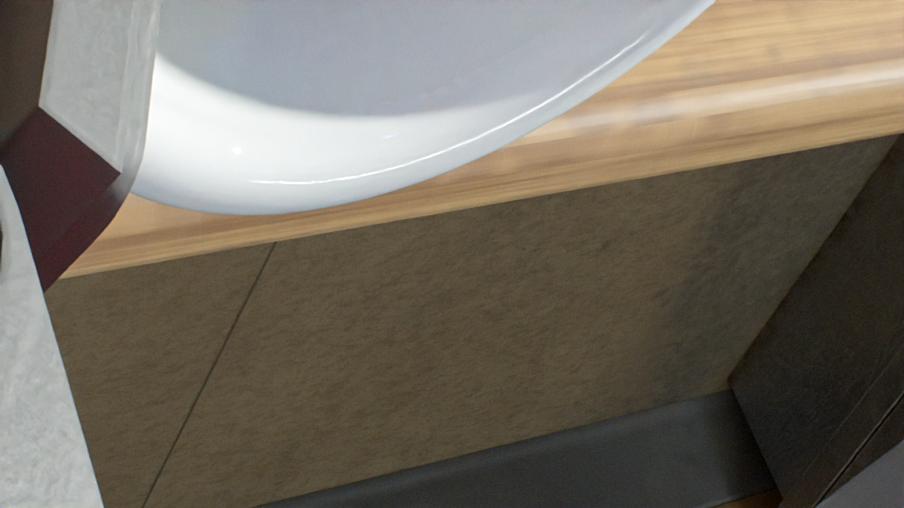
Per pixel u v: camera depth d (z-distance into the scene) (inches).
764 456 105.02
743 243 97.14
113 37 4.77
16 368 4.32
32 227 4.69
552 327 94.21
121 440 84.05
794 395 103.16
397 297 86.26
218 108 9.29
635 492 102.73
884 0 13.57
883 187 97.88
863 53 13.25
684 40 12.62
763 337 104.36
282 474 92.07
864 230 98.96
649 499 102.89
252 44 9.59
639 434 104.48
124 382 81.25
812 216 98.49
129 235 10.56
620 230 90.98
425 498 97.52
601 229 90.16
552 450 101.77
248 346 83.59
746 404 105.62
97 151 4.58
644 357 100.56
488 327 91.51
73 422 4.37
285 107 9.56
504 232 86.62
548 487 100.71
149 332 79.68
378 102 9.79
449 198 11.70
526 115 9.97
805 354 102.39
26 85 4.61
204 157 9.11
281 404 87.89
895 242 97.64
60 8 4.69
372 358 88.74
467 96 9.89
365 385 90.05
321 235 80.53
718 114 12.53
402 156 9.77
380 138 9.72
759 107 12.71
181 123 9.01
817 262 101.30
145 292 77.74
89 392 80.61
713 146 12.65
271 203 9.48
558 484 101.03
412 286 86.21
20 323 4.38
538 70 9.95
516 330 92.86
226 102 9.34
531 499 99.97
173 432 85.46
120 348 79.52
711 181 91.71
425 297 87.29
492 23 10.02
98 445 83.52
